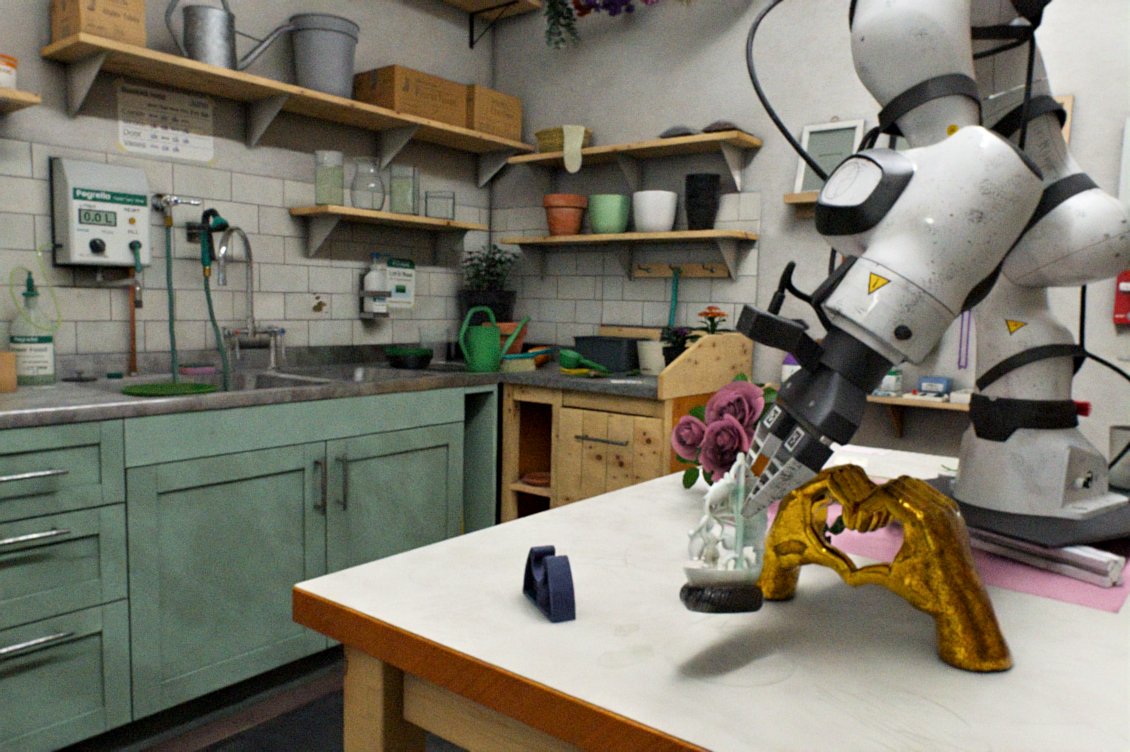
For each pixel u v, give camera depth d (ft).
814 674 2.112
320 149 10.019
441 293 11.735
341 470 8.047
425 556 2.996
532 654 2.191
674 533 3.372
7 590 5.875
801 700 1.971
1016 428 3.357
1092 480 3.478
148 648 6.683
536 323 11.967
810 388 2.194
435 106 10.300
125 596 6.505
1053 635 2.404
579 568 2.903
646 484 4.266
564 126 10.700
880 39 2.611
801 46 9.334
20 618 5.932
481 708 2.445
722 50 9.933
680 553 3.105
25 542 5.918
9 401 6.314
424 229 11.389
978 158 2.005
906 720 1.887
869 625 2.446
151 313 8.557
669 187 10.498
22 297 7.622
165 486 6.689
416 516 8.906
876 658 2.217
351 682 2.691
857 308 2.086
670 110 10.421
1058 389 3.331
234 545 7.240
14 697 5.965
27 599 5.958
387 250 10.914
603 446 8.834
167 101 8.536
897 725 1.864
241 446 7.190
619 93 10.877
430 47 11.252
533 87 11.767
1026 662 2.214
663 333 10.262
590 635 2.324
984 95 3.211
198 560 6.988
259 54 8.781
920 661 2.205
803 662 2.181
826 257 9.304
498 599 2.585
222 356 8.774
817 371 2.217
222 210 9.076
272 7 9.379
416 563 2.915
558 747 2.266
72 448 6.139
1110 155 7.609
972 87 2.588
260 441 7.331
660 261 10.618
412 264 11.261
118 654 6.498
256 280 9.461
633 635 2.331
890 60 2.618
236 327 9.313
